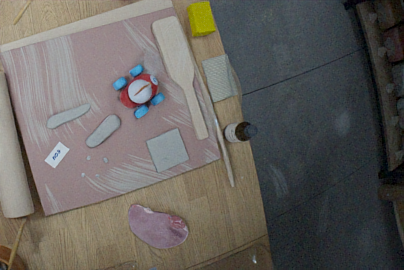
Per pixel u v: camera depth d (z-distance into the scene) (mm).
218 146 929
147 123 914
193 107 916
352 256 1569
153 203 886
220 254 857
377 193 1671
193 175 908
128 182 876
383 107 1682
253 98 1779
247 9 1889
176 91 937
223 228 875
